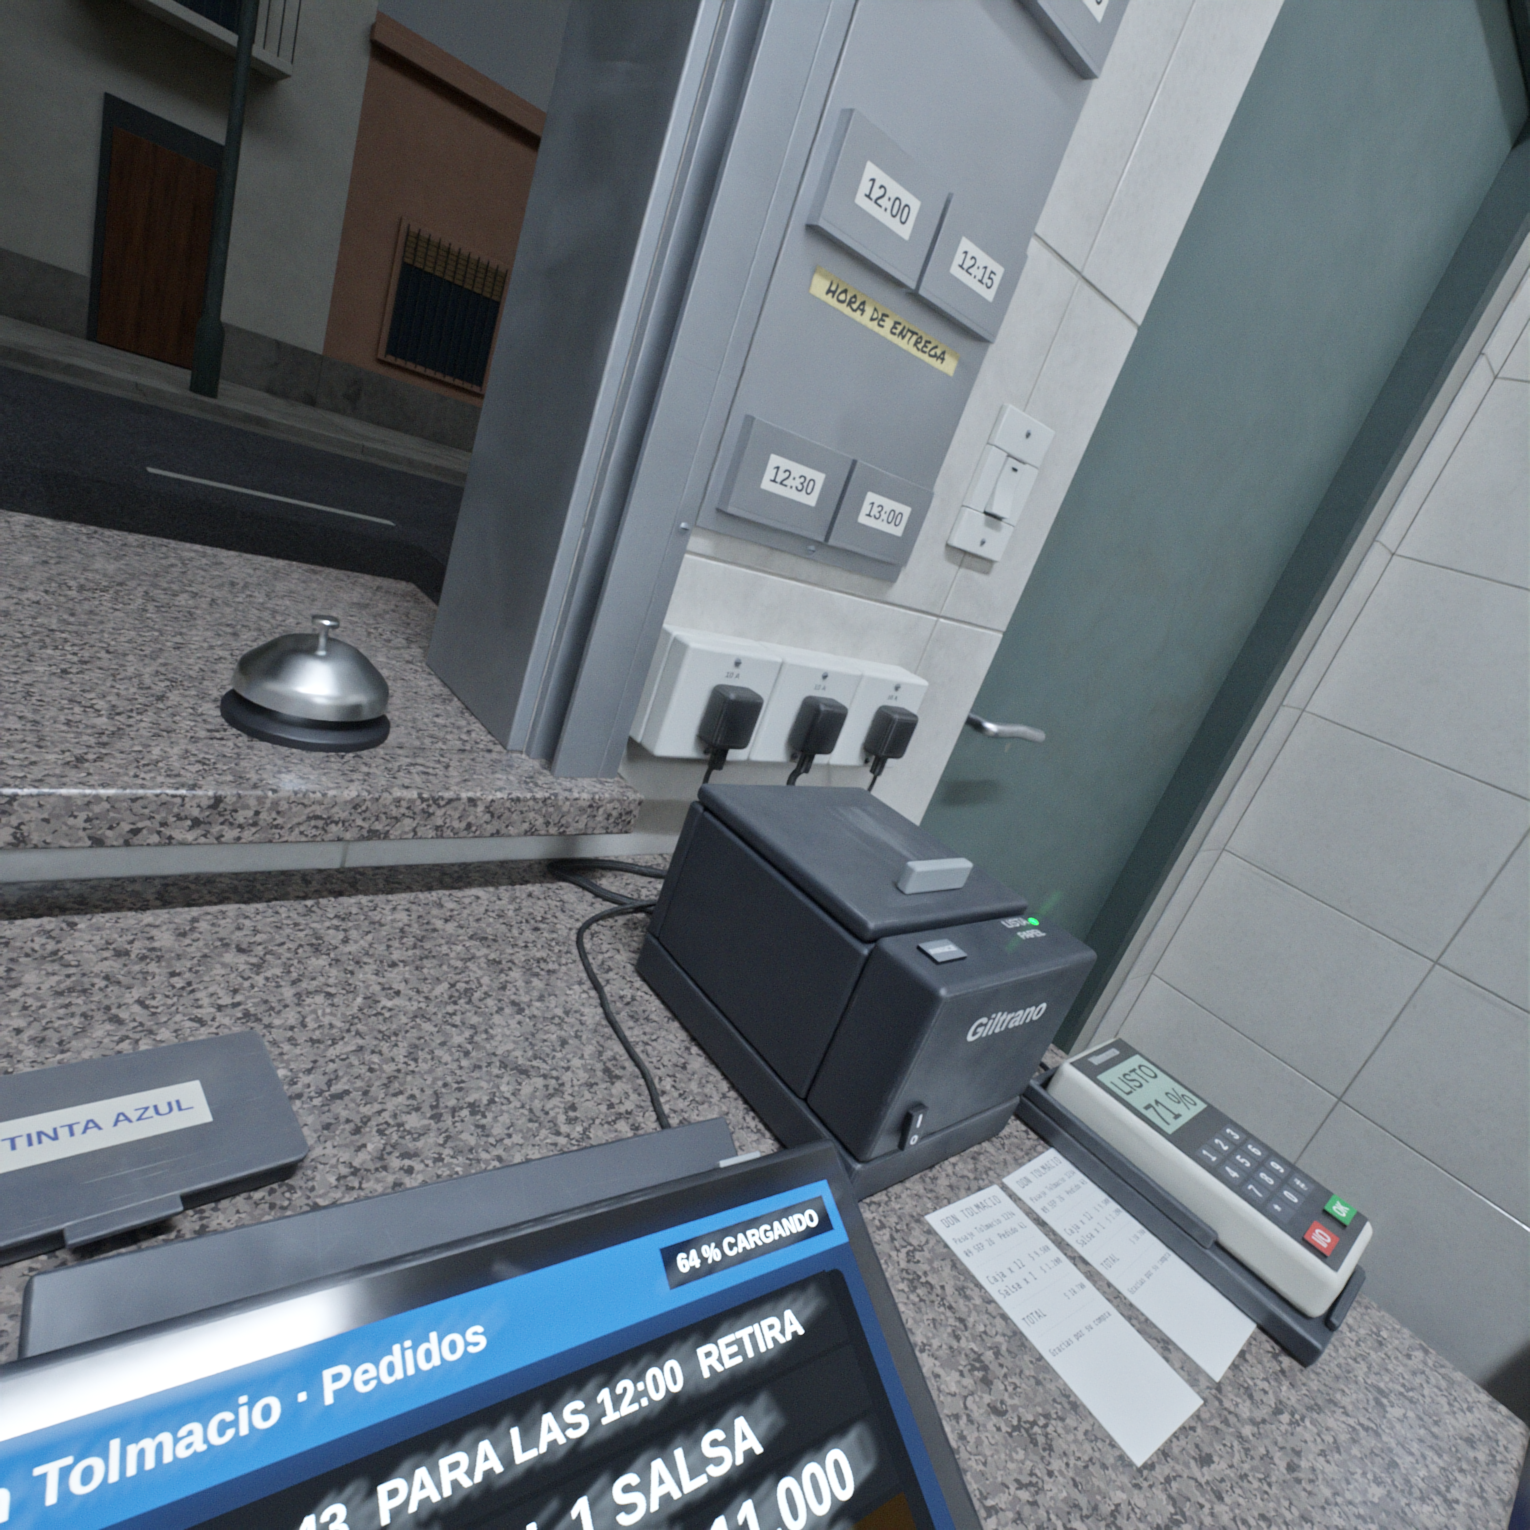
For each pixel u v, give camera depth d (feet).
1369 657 4.682
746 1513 0.700
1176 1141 1.512
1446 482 4.458
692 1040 1.558
